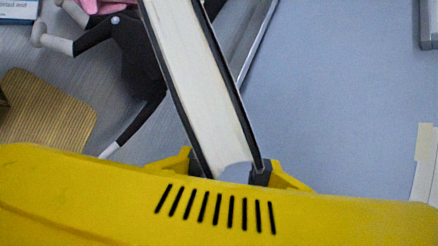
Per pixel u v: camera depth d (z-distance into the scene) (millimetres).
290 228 63
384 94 293
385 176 249
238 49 597
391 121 271
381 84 303
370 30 354
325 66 403
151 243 51
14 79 327
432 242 58
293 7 572
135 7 449
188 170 119
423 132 230
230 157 106
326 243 58
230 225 61
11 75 323
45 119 365
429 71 250
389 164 251
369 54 339
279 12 614
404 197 221
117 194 66
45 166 70
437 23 246
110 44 428
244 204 71
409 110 256
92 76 414
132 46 357
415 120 245
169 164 105
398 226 67
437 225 67
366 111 306
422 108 243
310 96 401
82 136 408
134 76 376
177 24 97
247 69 545
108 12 398
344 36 396
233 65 576
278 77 491
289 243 57
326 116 357
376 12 358
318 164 330
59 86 379
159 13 97
